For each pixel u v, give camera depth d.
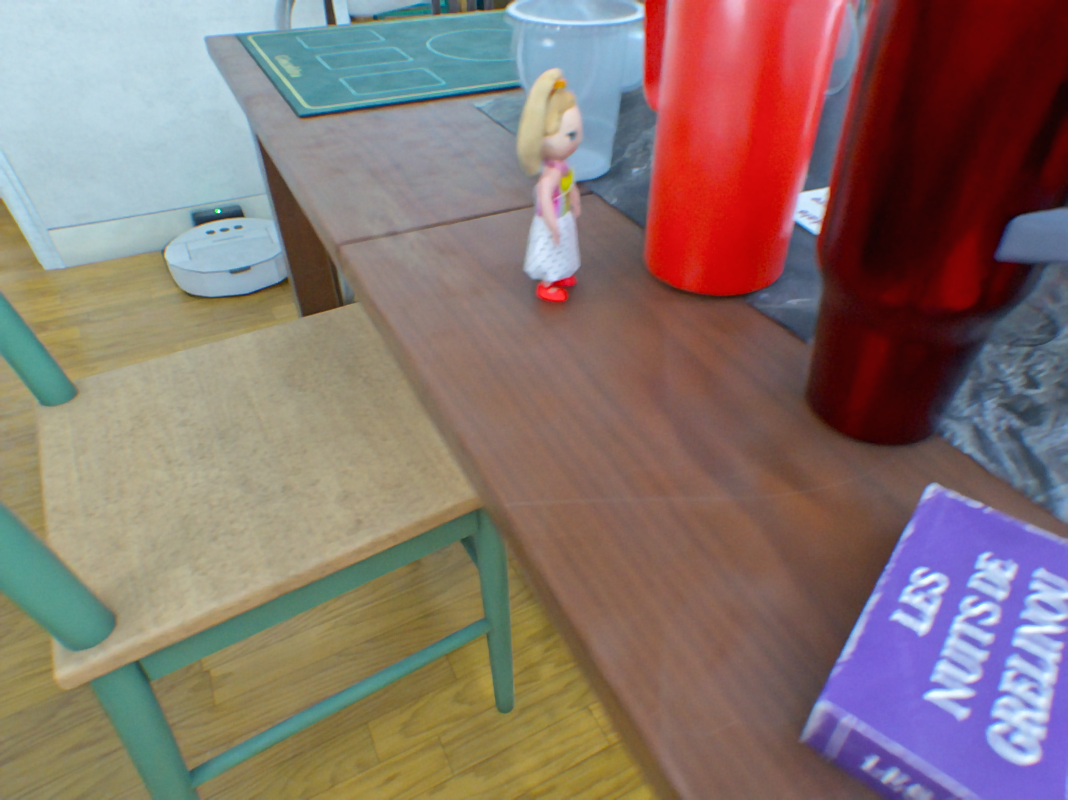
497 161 0.577
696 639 0.239
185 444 0.729
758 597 0.252
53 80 1.724
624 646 0.237
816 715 0.201
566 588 0.254
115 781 0.915
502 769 0.921
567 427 0.322
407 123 0.646
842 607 0.249
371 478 0.692
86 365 1.593
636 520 0.279
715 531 0.275
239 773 0.917
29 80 1.708
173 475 0.695
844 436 0.319
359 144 0.602
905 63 0.221
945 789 0.184
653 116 0.663
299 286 1.037
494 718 0.973
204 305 1.794
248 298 1.822
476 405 0.334
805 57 0.333
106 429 0.746
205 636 0.618
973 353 0.280
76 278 1.891
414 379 0.365
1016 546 0.242
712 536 0.273
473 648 1.054
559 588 0.255
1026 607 0.223
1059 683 0.205
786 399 0.339
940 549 0.240
